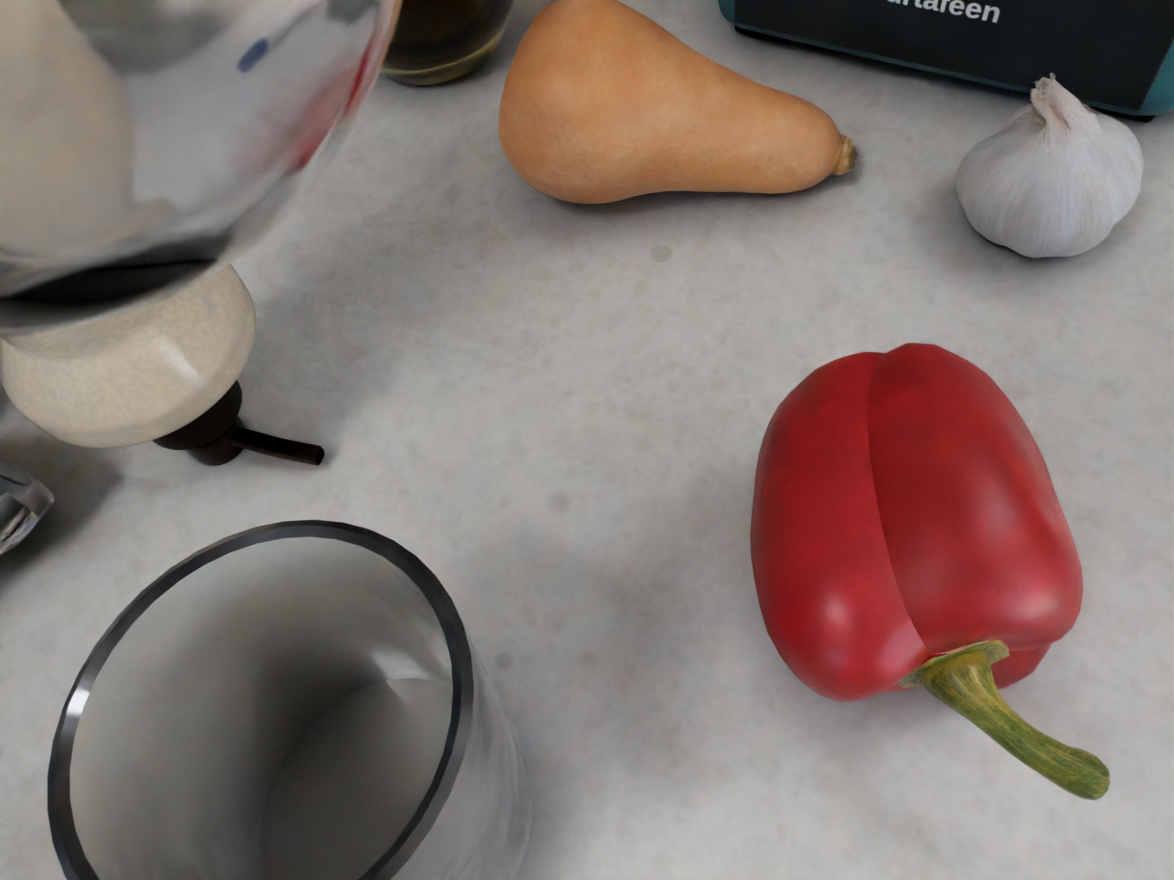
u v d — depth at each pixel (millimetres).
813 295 343
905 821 257
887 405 237
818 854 255
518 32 431
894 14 360
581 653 288
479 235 375
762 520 242
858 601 219
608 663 286
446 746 186
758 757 268
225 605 226
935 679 235
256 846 264
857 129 379
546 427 329
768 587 234
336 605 242
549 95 324
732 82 339
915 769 262
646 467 316
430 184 392
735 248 357
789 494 237
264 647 245
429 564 308
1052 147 308
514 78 333
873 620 218
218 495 331
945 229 350
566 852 262
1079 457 301
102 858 191
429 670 275
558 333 348
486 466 324
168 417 274
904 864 252
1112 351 318
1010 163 313
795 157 343
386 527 317
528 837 259
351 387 347
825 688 226
